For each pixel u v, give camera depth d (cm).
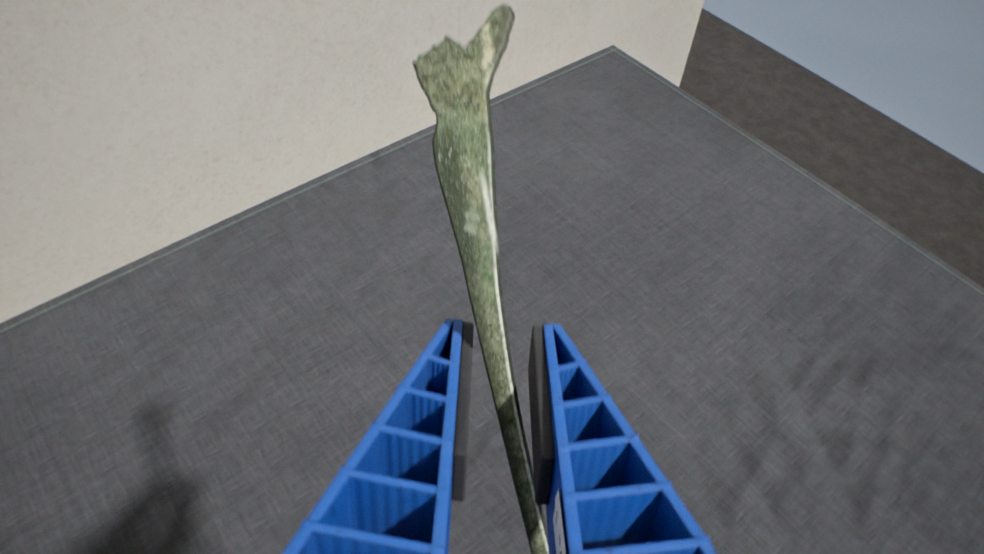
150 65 49.6
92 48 46.2
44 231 52.4
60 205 51.9
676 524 8.8
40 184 49.9
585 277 55.2
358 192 60.1
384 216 58.4
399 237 57.0
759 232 59.4
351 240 56.5
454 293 53.6
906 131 217.1
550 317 52.5
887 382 50.2
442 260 55.6
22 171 48.5
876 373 50.6
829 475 45.3
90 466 43.2
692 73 231.2
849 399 49.1
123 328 50.0
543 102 69.6
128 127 51.5
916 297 55.6
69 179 51.1
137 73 49.3
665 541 8.3
